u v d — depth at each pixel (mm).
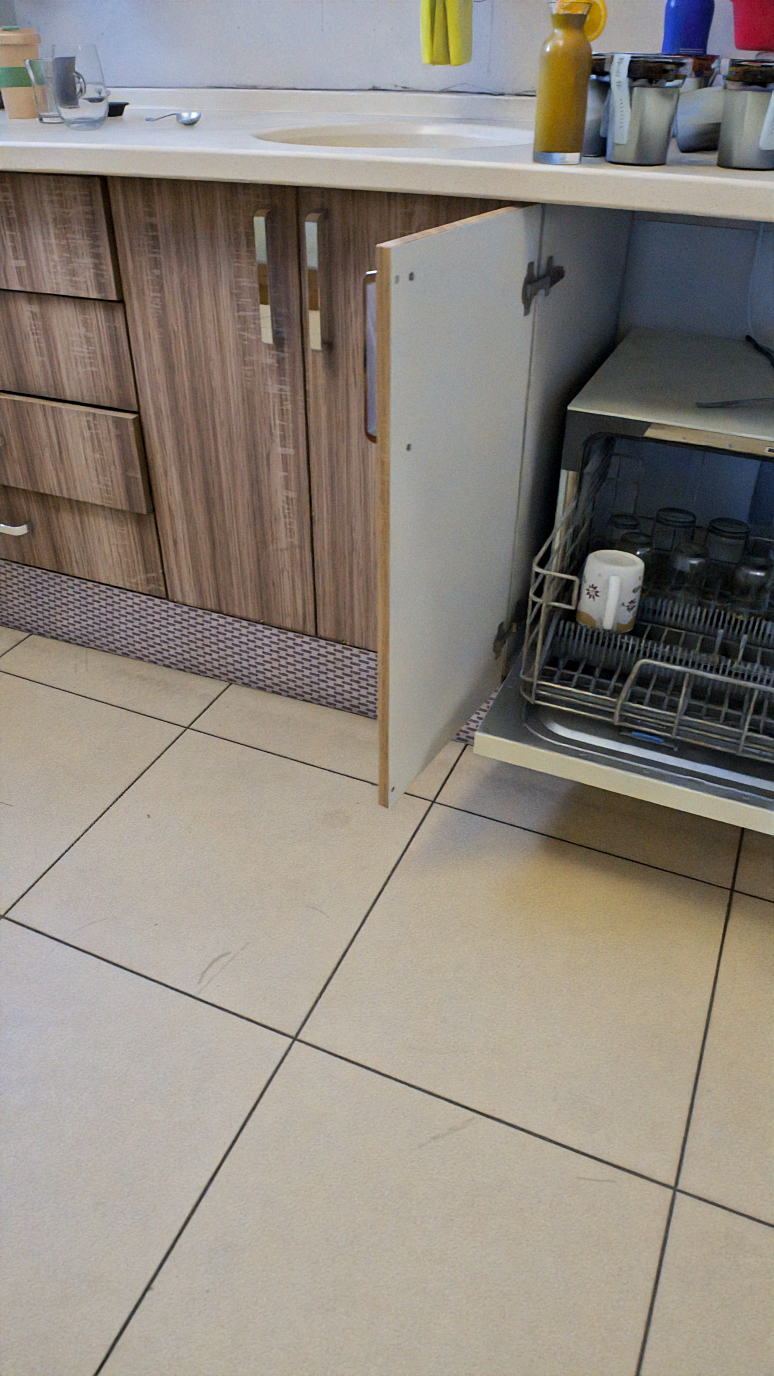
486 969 1196
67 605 1781
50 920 1255
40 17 1818
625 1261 905
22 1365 824
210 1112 1033
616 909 1278
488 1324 859
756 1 1173
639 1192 962
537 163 1028
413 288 884
